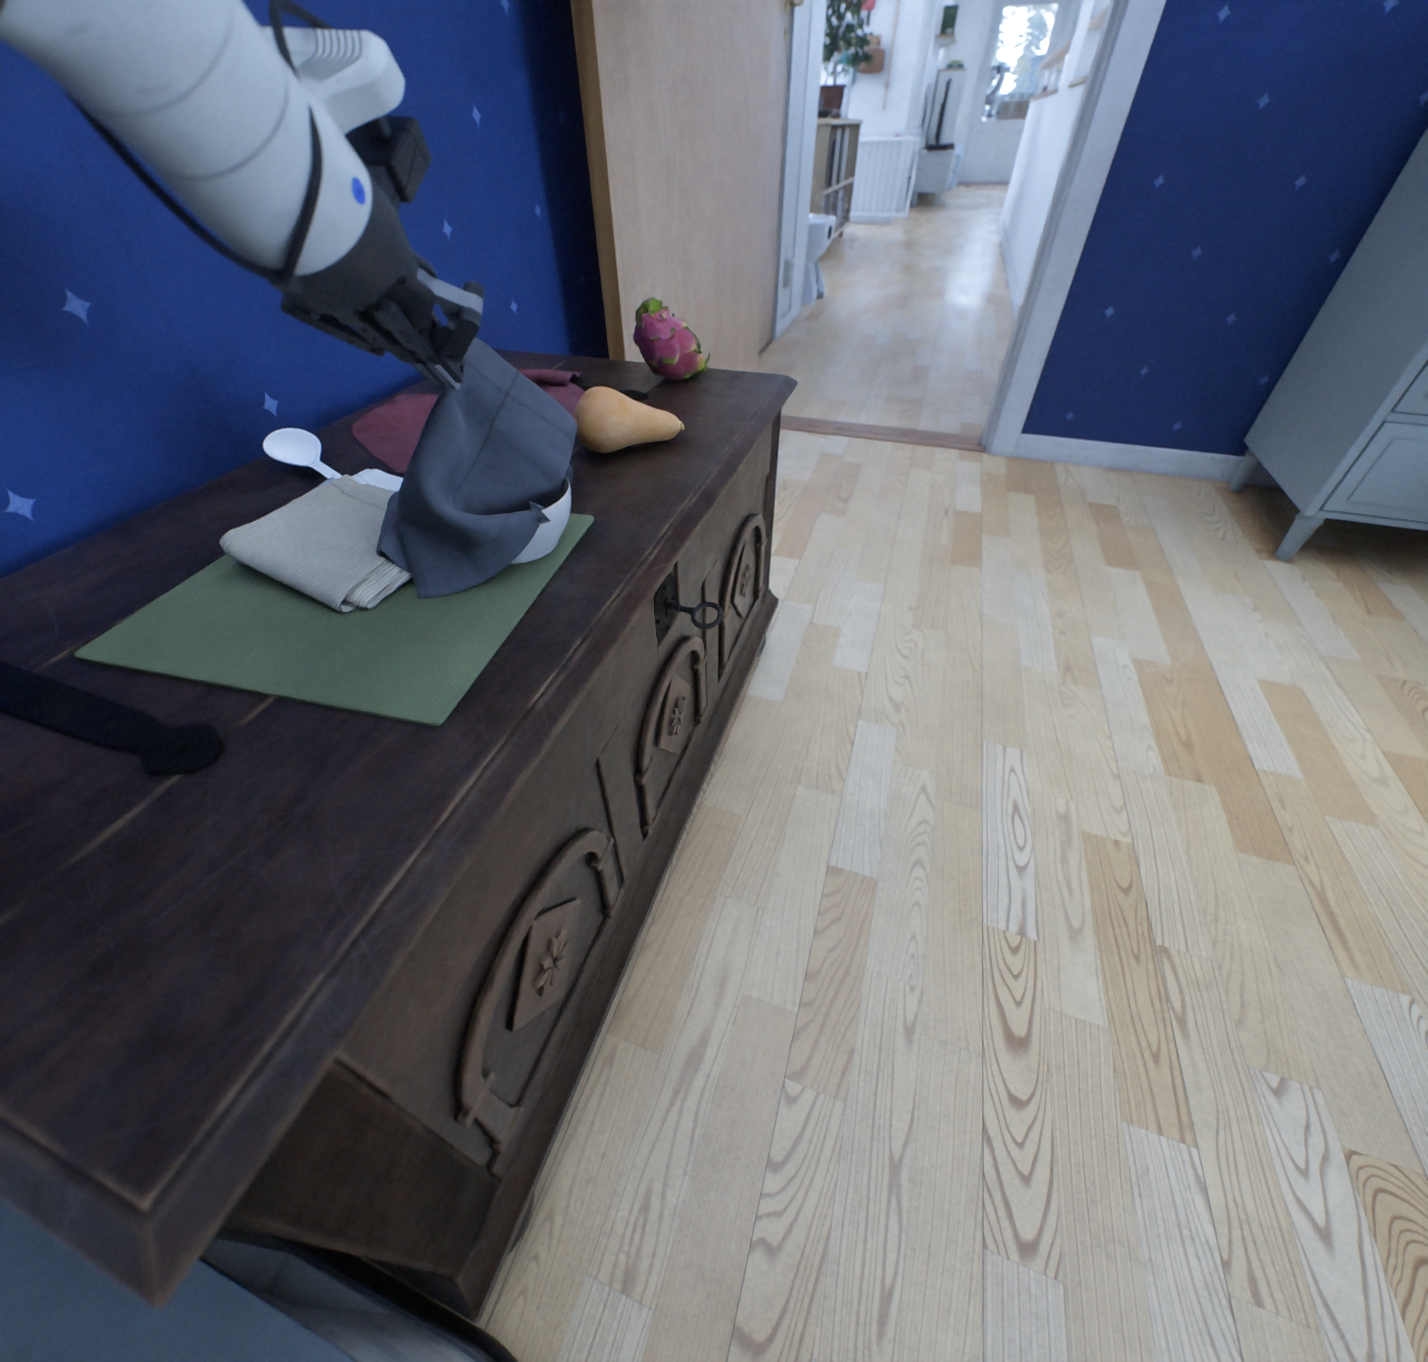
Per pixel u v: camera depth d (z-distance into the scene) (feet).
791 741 3.256
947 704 3.442
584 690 1.324
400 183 1.110
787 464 5.897
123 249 1.859
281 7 0.832
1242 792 2.962
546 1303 1.714
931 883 2.637
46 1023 0.803
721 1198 1.876
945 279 12.571
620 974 2.081
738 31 4.190
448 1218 1.350
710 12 3.837
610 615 1.466
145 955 0.867
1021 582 4.333
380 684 1.272
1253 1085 2.070
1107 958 2.390
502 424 1.571
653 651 1.869
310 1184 0.903
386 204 1.000
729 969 2.383
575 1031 1.875
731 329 5.390
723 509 2.293
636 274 3.873
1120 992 2.296
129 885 0.949
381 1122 1.040
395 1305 1.579
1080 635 3.879
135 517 1.869
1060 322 5.172
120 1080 0.753
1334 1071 2.096
